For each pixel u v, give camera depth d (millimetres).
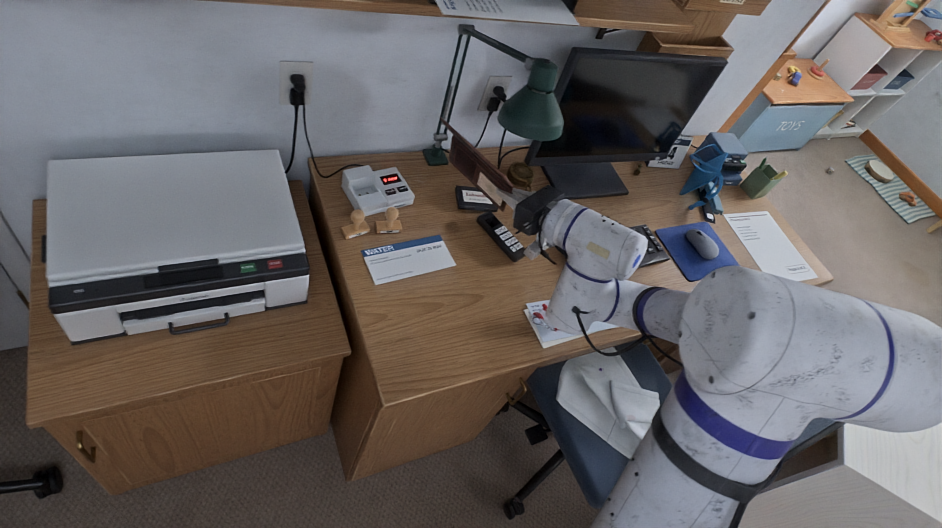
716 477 559
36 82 975
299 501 1546
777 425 525
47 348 984
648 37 1465
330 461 1634
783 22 1669
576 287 1068
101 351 1008
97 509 1395
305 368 1182
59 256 923
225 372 1054
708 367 534
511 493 1743
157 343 1047
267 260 1063
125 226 993
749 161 3463
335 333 1173
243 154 1177
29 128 1039
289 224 1105
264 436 1427
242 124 1217
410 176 1414
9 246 1231
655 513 608
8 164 1083
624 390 1588
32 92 986
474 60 1322
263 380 1147
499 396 1387
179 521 1433
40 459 1421
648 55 1291
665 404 621
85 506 1391
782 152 3669
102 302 930
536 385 1526
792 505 1590
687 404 576
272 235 1077
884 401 517
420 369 1096
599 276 1052
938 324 3027
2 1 855
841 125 3896
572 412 1496
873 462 1413
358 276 1183
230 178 1129
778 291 505
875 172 3819
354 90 1258
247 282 1042
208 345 1075
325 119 1296
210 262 1010
